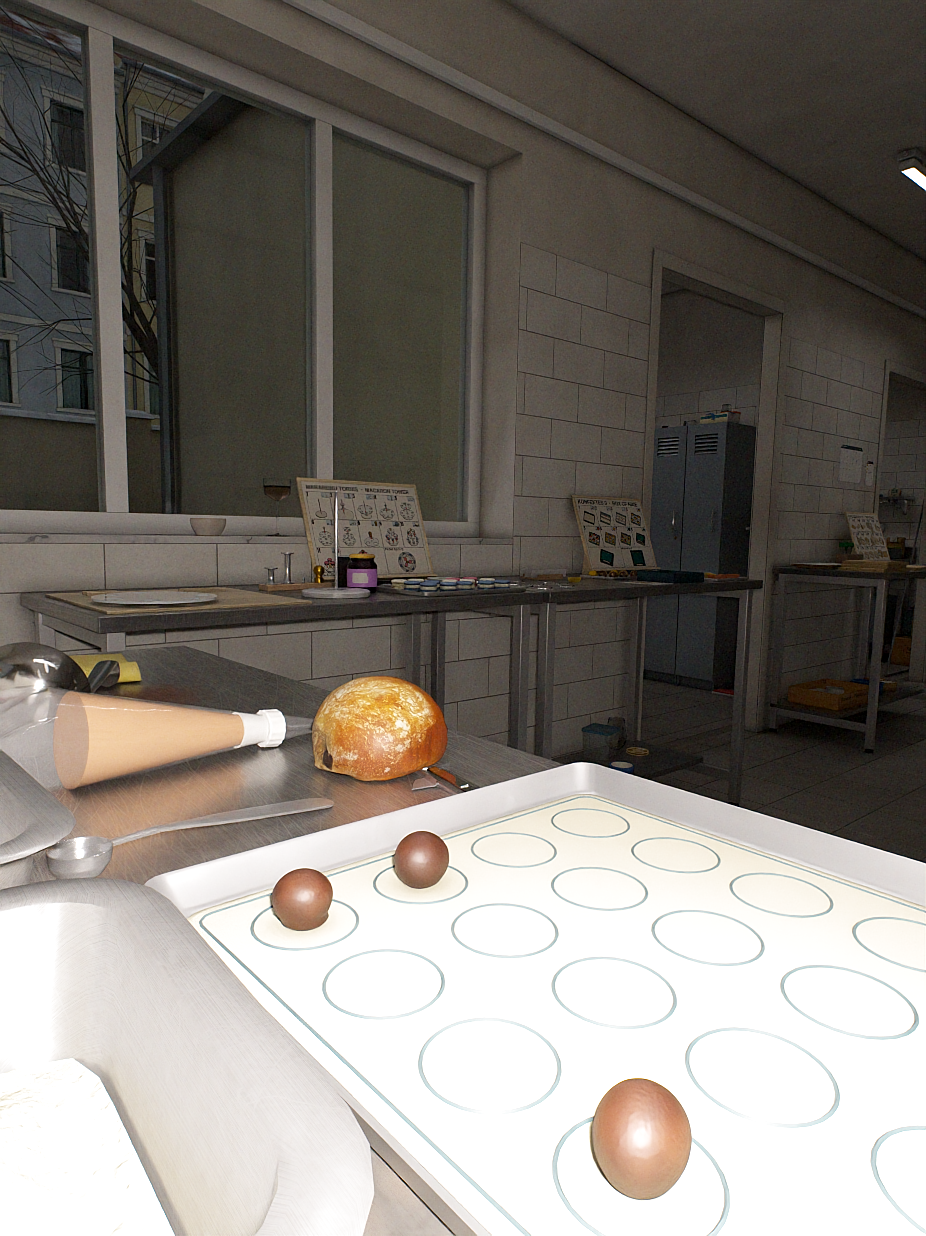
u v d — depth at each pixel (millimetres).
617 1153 202
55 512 2122
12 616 1911
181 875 359
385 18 2415
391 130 2681
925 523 5824
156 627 1540
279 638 2384
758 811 3105
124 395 2207
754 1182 212
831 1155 222
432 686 2739
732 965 318
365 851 419
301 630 2430
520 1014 283
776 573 4316
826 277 4353
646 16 2775
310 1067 164
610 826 464
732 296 3810
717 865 412
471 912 357
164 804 499
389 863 408
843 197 4225
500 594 2145
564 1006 288
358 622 2565
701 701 5107
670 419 6014
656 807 491
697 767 3261
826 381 4466
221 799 510
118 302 2173
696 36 2881
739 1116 236
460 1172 213
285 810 473
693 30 2847
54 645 1915
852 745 4110
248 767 578
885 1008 292
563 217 2992
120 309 2178
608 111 3094
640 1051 264
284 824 469
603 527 3218
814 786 3428
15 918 230
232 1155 159
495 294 2974
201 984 192
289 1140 144
